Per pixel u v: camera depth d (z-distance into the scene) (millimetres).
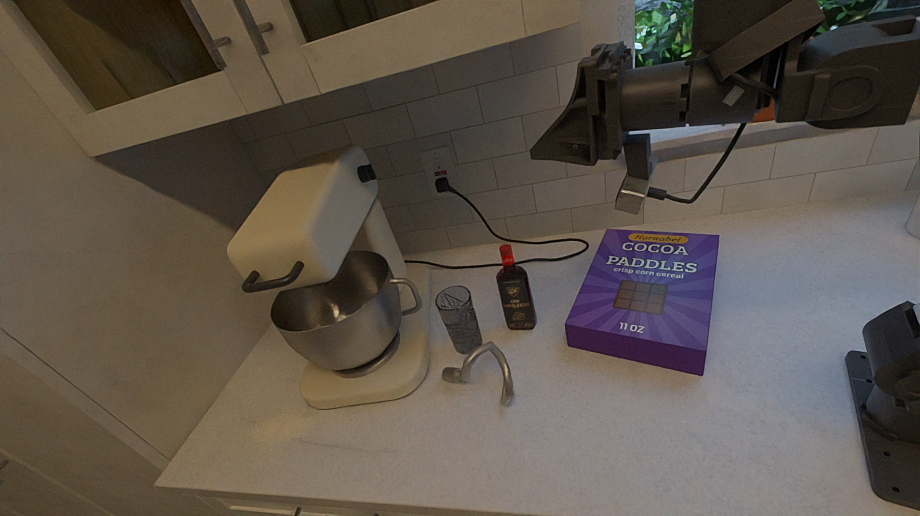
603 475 498
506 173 875
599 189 860
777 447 472
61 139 605
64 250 593
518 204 916
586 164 410
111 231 657
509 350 701
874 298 594
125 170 688
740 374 555
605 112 382
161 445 696
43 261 569
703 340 550
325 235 548
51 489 895
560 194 883
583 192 871
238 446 690
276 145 932
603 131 394
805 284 647
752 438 487
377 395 662
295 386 772
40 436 711
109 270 648
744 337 600
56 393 571
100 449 699
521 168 862
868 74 270
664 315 602
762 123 711
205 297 809
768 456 467
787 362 551
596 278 708
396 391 657
